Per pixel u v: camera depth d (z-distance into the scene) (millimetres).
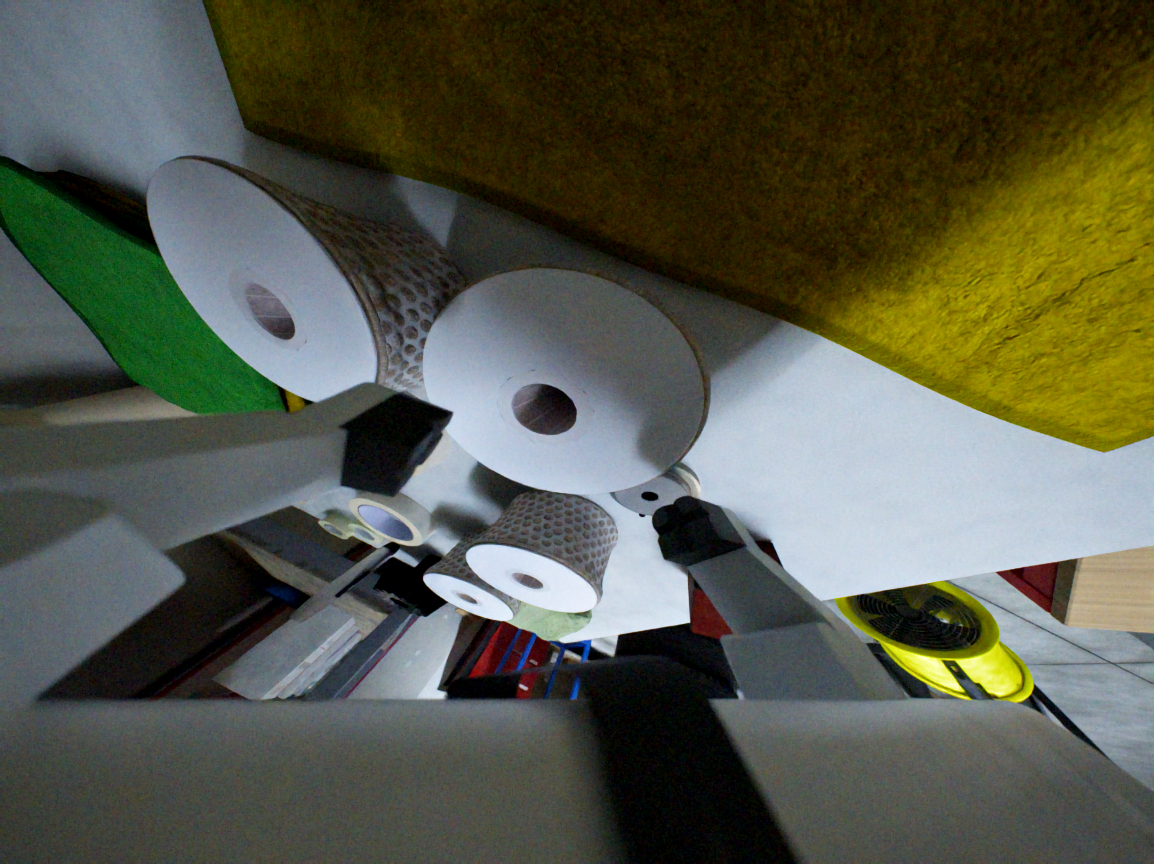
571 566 155
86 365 270
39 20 122
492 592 224
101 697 606
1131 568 235
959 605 939
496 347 81
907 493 131
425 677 2608
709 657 1448
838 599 1073
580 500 203
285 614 1086
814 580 185
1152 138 62
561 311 69
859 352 101
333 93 102
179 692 858
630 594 279
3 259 205
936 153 72
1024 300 81
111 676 585
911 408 110
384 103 99
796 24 67
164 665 703
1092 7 56
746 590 59
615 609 312
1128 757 1388
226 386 193
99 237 140
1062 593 275
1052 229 73
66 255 156
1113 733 1317
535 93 87
